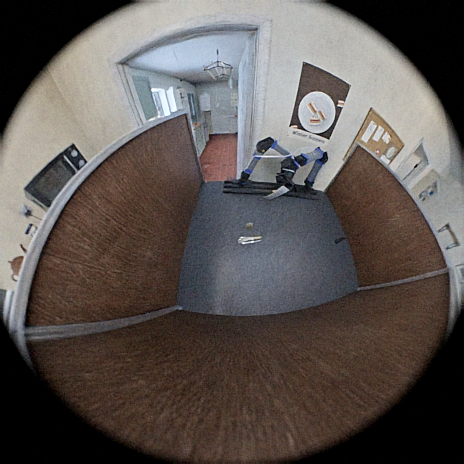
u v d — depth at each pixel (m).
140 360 0.076
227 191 0.907
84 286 0.098
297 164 0.571
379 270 0.321
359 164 0.463
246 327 0.330
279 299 0.519
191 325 0.312
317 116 0.438
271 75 0.275
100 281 0.143
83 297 0.087
